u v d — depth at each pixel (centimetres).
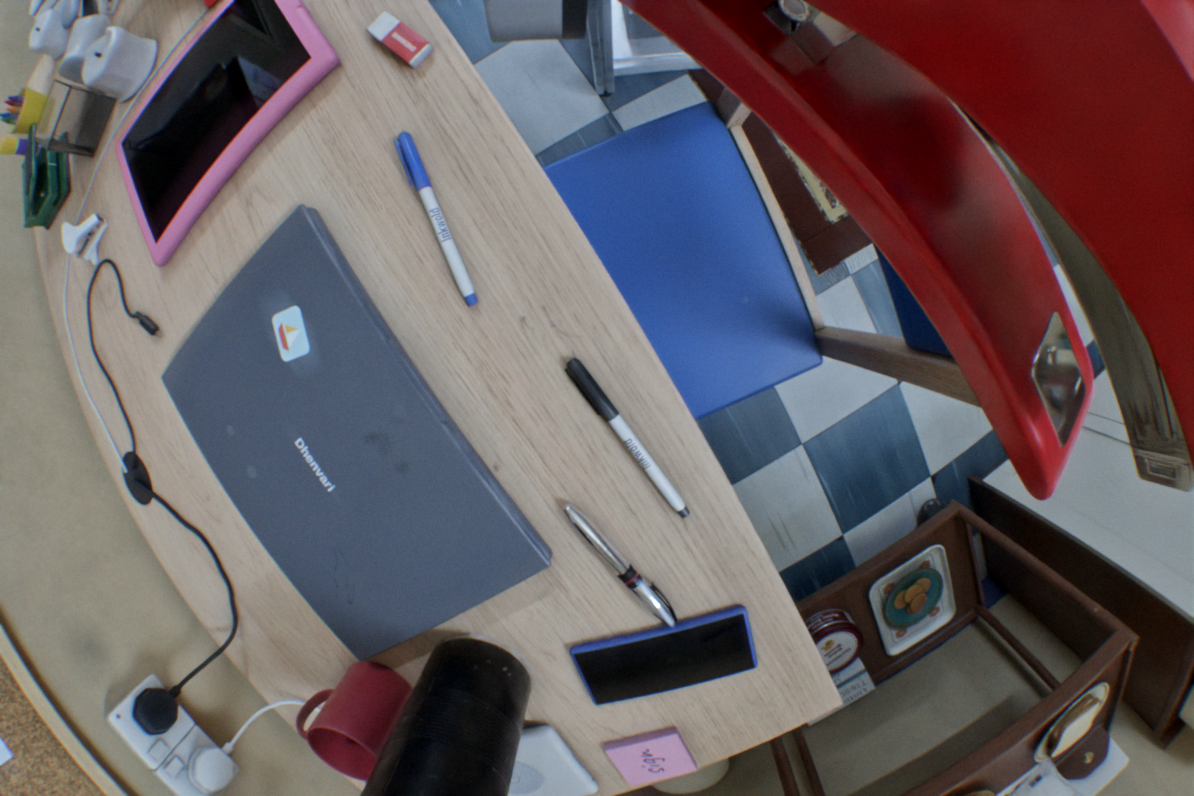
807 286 62.7
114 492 39.1
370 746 31.5
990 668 91.4
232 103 28.2
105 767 19.7
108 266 33.1
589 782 41.1
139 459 37.2
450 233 32.1
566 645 38.7
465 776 24.7
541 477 35.5
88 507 34.4
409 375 31.7
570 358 33.6
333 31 28.5
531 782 41.1
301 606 39.5
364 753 35.8
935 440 109.8
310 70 27.8
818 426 110.2
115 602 32.6
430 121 30.4
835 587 104.5
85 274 33.3
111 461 37.9
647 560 36.6
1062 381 5.8
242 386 32.4
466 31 93.2
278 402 32.6
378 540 34.5
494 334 33.5
